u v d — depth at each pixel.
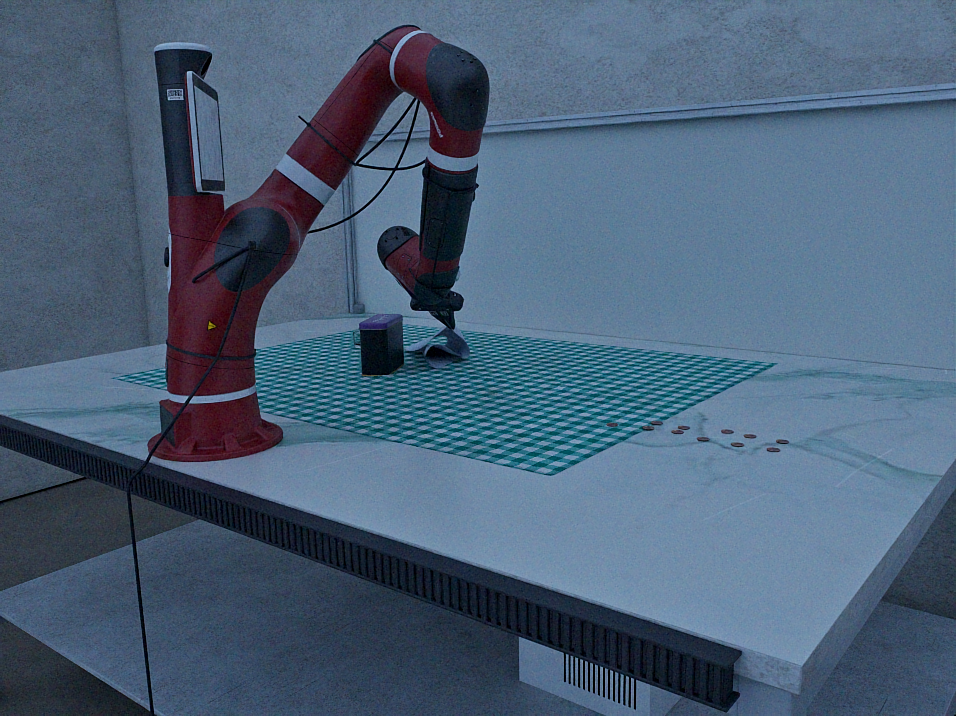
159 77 1.257
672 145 2.070
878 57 1.809
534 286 2.390
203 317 1.279
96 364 2.062
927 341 1.796
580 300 2.305
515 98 2.383
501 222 2.423
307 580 2.056
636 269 2.186
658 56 2.107
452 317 1.940
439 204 1.508
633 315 2.213
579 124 2.183
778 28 1.923
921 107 1.730
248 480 1.204
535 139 2.307
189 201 1.279
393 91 1.509
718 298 2.064
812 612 0.799
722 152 1.998
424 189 1.517
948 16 1.719
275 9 2.916
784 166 1.916
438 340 2.267
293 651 1.740
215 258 1.276
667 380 1.744
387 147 2.642
